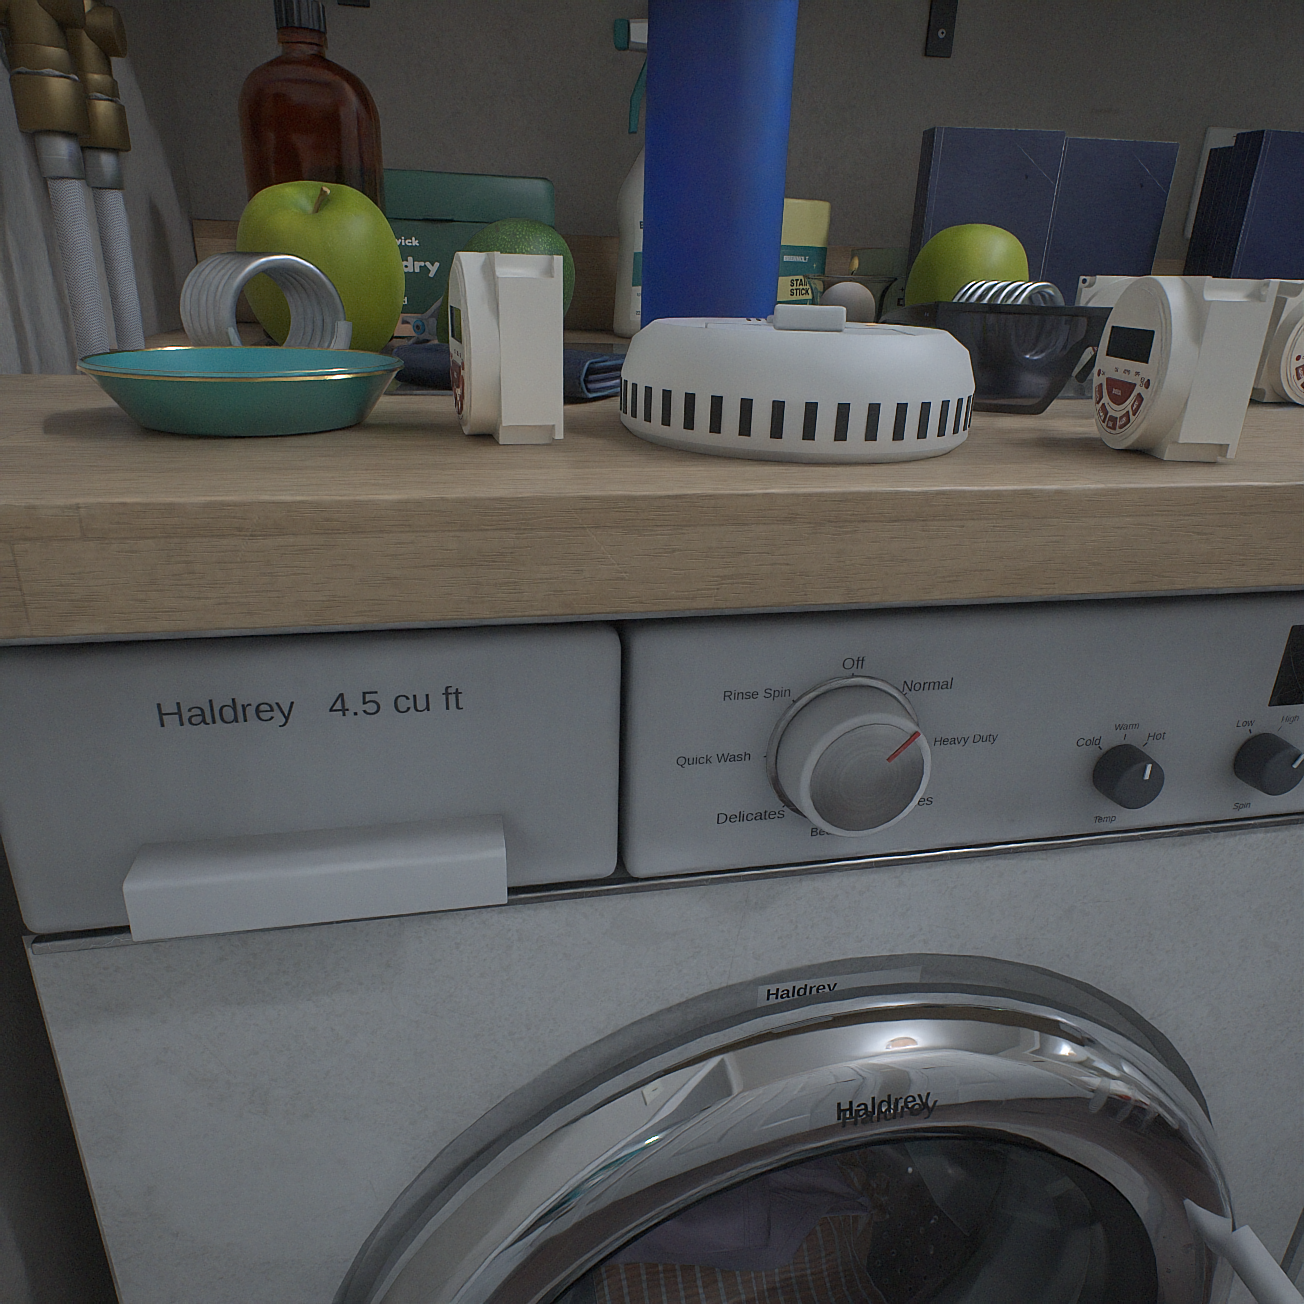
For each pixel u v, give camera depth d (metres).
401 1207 0.461
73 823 0.340
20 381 0.447
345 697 0.343
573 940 0.412
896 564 0.289
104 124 0.526
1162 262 1.090
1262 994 0.524
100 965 0.369
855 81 0.966
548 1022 0.426
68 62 0.464
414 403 0.419
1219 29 1.023
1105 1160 0.472
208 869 0.335
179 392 0.304
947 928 0.456
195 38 0.840
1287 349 0.497
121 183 0.546
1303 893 0.500
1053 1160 0.494
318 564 0.253
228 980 0.383
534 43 0.895
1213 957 0.504
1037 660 0.402
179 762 0.339
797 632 0.374
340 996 0.398
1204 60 1.031
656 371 0.326
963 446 0.355
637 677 0.367
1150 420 0.333
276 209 0.516
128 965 0.372
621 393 0.357
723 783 0.391
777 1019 0.430
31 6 0.448
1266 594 0.428
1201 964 0.504
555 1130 0.420
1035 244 0.831
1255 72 1.048
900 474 0.300
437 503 0.254
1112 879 0.467
